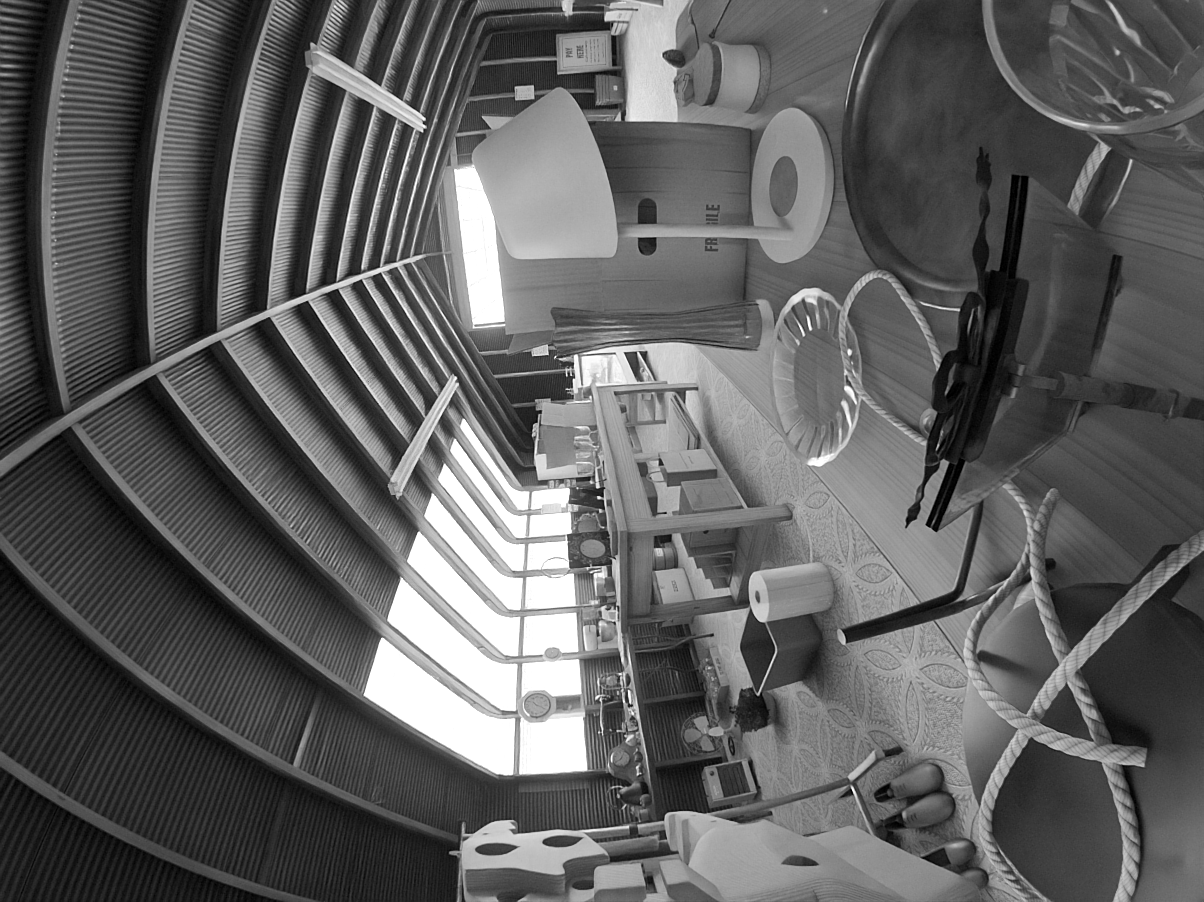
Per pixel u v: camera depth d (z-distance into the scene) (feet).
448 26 10.959
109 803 2.599
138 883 2.293
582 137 1.088
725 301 2.126
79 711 2.835
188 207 5.232
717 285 2.078
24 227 2.281
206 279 6.426
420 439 12.720
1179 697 0.200
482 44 15.314
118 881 2.089
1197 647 0.193
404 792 7.441
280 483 8.167
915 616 0.823
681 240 1.945
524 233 1.293
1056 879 0.270
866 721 4.516
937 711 3.334
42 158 1.991
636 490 7.328
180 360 6.346
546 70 16.683
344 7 6.214
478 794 9.415
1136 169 0.327
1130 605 0.272
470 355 23.748
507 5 12.906
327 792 5.546
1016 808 0.381
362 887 5.206
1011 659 0.453
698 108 2.273
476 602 14.090
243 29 4.137
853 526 4.968
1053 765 0.343
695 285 2.070
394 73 10.166
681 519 6.628
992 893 2.041
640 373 17.703
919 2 0.594
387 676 8.851
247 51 4.395
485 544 15.734
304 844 4.846
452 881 7.007
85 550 3.753
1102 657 0.310
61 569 3.304
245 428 7.637
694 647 13.470
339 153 9.625
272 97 5.922
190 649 4.863
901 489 1.115
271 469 8.024
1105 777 0.262
